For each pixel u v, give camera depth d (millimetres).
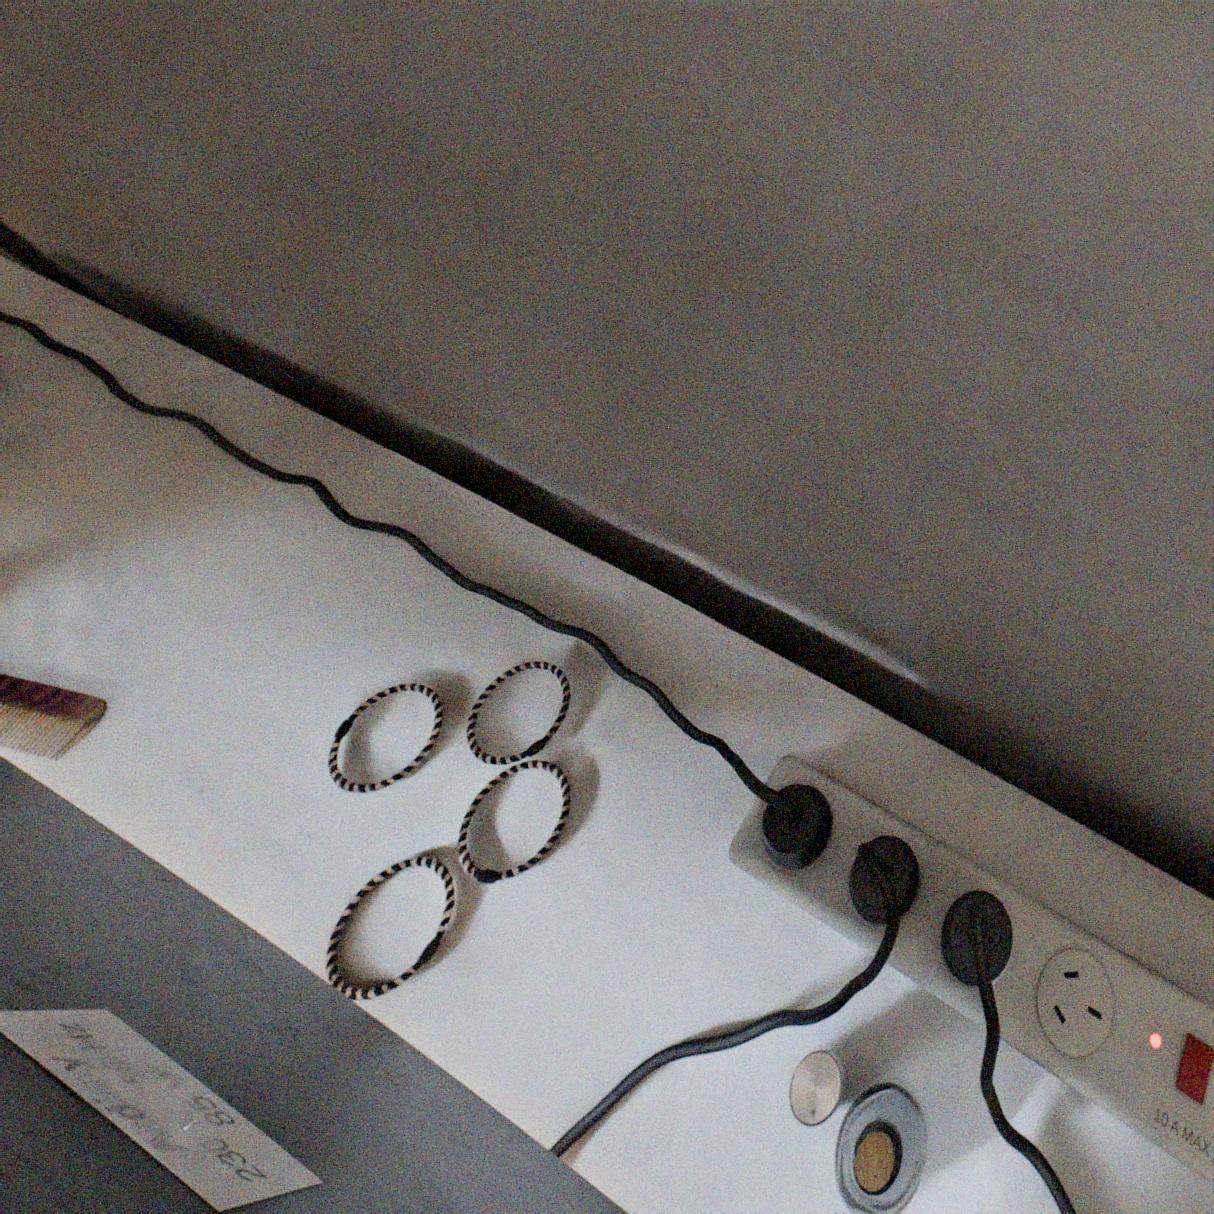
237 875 490
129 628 569
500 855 498
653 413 421
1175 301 201
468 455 681
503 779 521
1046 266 212
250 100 359
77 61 413
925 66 183
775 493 426
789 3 188
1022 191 197
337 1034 351
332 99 325
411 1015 456
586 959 471
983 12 167
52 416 663
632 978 466
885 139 205
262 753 527
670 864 497
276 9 294
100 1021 270
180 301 722
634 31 218
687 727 533
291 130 363
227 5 307
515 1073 443
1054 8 159
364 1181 269
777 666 566
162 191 510
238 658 559
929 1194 423
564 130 268
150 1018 288
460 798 514
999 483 309
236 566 596
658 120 242
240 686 549
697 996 463
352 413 761
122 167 509
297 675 554
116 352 700
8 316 711
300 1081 302
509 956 471
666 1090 441
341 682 552
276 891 486
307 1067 313
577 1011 458
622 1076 443
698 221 271
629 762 529
